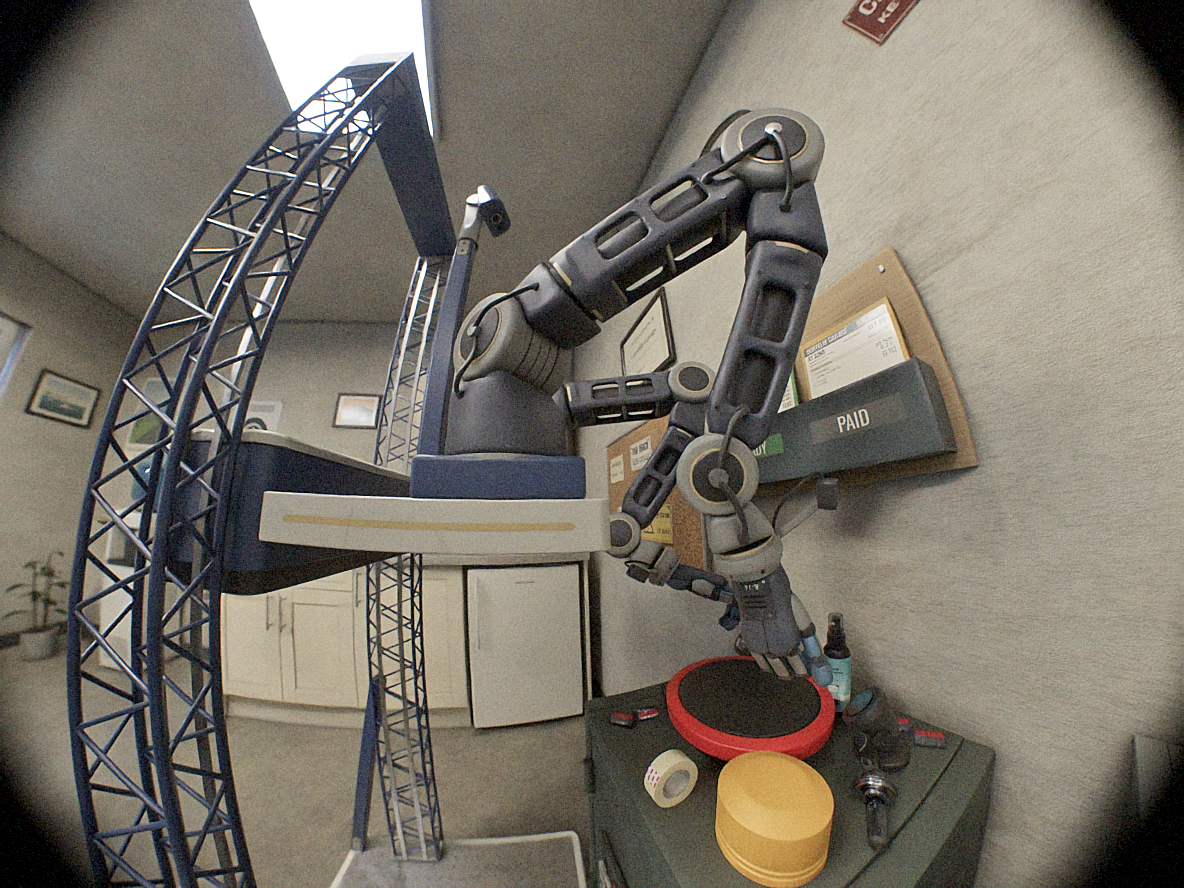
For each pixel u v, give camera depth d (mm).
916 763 161
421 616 602
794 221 197
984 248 188
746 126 196
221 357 1521
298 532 192
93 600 89
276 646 904
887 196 282
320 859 375
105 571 109
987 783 115
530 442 273
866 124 279
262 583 191
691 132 737
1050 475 147
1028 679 130
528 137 912
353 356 1860
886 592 298
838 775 185
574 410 565
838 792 166
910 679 240
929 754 164
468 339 320
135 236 742
